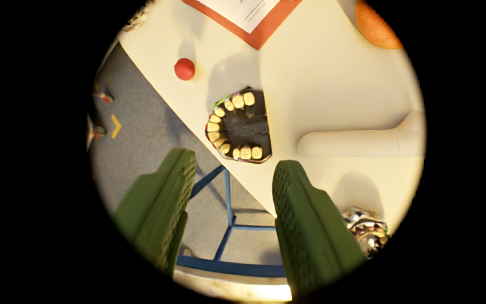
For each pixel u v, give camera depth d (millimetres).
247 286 183
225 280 188
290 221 62
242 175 166
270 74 157
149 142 1170
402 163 145
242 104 129
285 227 64
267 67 157
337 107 151
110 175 1246
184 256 233
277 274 199
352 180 153
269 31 151
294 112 157
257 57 158
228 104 129
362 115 149
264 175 163
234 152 130
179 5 165
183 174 61
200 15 163
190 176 76
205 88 166
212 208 1135
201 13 162
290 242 57
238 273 204
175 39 168
